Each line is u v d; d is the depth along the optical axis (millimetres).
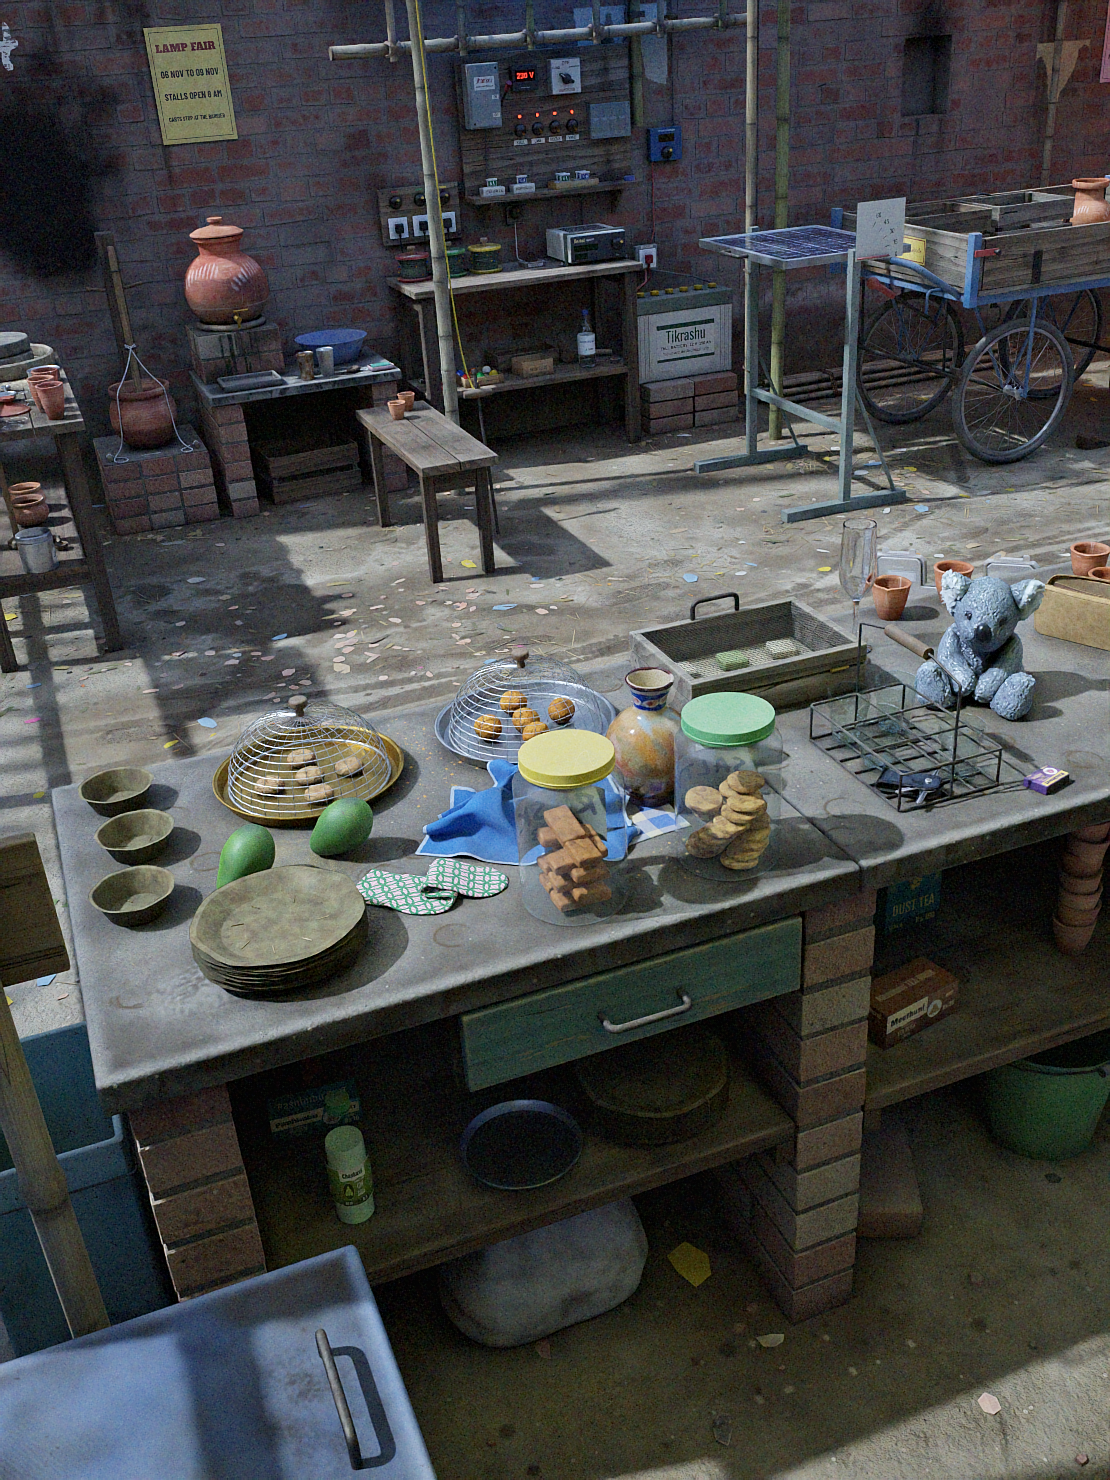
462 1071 1639
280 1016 1520
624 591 4841
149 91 5502
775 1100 1986
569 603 4775
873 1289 2194
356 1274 1349
